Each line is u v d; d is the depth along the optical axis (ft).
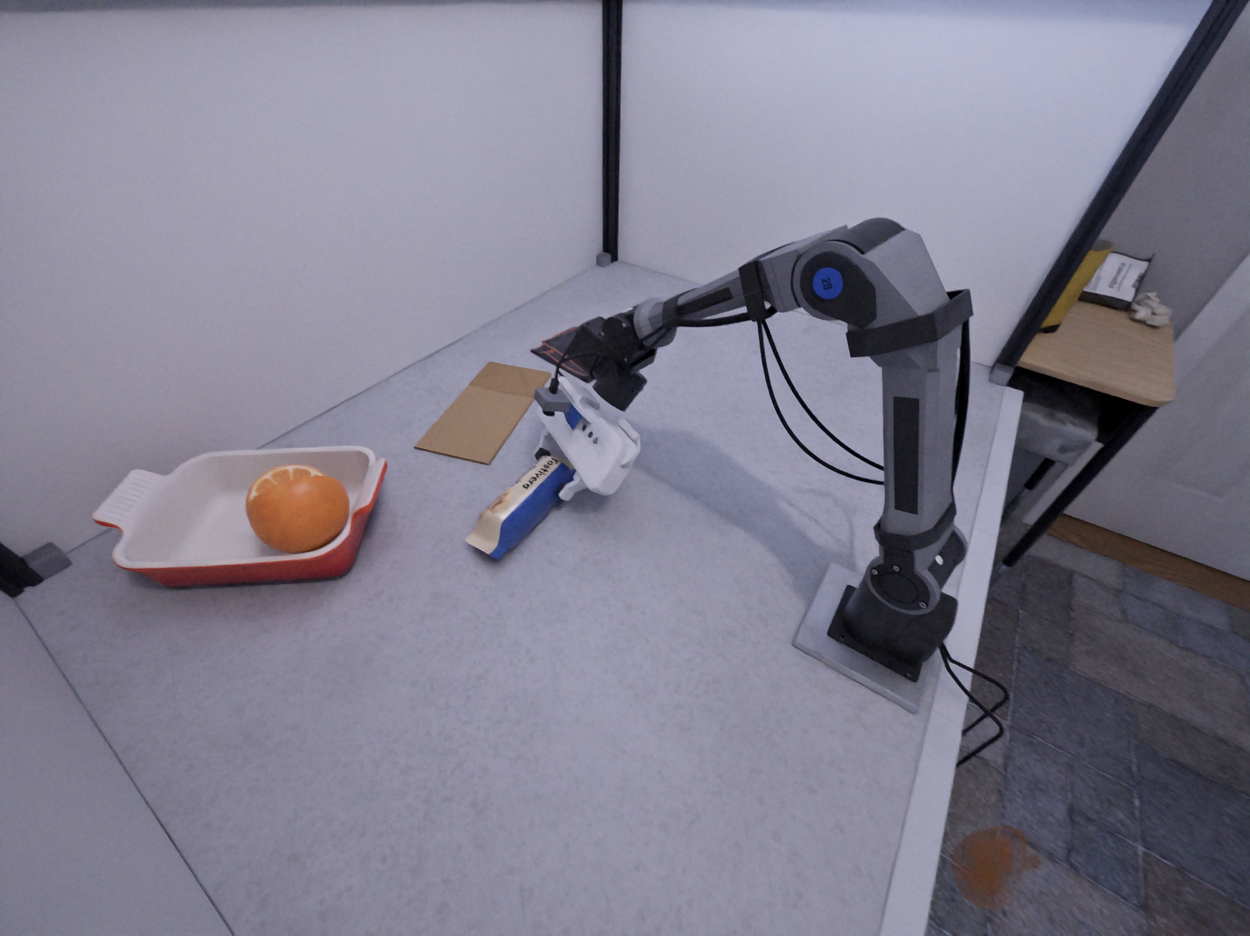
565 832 1.460
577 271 4.242
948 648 1.892
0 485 1.900
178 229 2.028
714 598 2.024
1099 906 3.338
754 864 1.411
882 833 1.467
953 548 1.568
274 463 2.290
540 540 2.225
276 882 1.371
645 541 2.227
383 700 1.722
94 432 2.065
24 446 1.912
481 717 1.686
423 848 1.429
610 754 1.609
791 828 1.473
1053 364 3.491
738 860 1.418
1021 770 3.915
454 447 2.635
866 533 2.274
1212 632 4.781
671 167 3.763
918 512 1.440
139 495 2.012
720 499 2.415
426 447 2.632
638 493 2.437
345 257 2.616
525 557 2.158
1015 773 3.899
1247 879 3.448
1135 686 4.400
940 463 1.377
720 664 1.827
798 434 2.773
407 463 2.570
